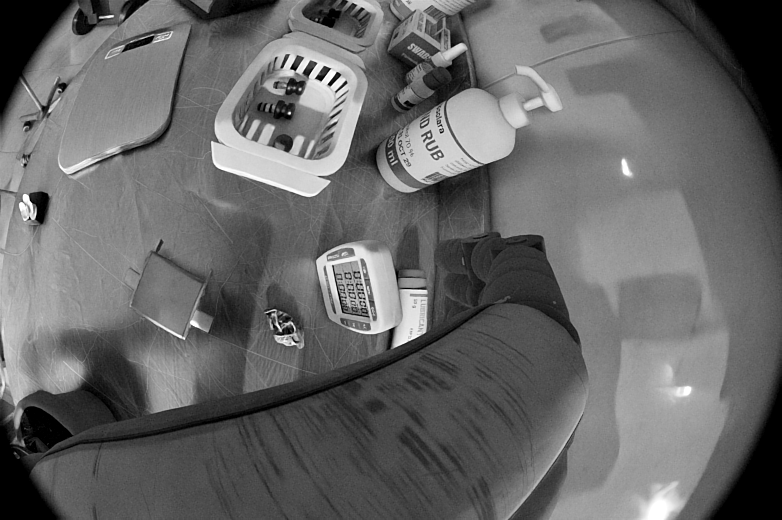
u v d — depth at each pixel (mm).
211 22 153
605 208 173
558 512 125
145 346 141
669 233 116
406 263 295
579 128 191
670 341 104
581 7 132
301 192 186
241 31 180
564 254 206
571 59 181
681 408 73
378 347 268
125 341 129
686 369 82
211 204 183
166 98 134
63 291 86
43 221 63
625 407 124
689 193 92
